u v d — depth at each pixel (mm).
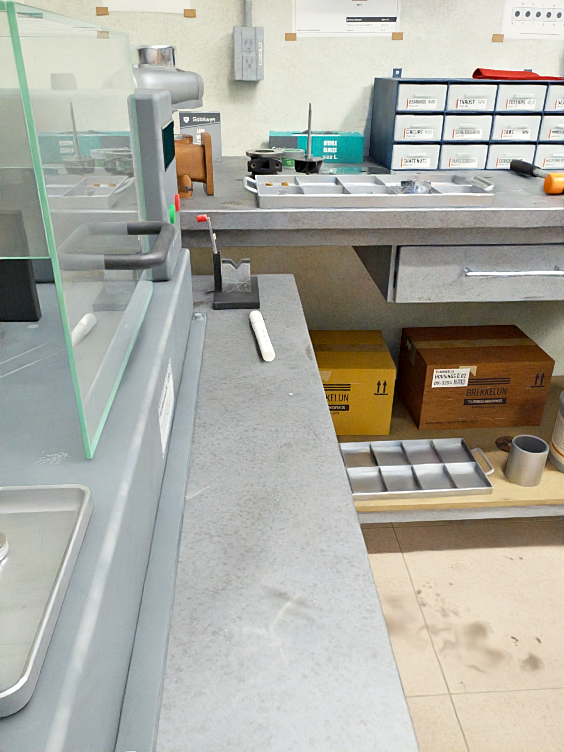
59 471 376
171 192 718
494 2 1536
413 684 1227
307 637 386
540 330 1983
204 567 439
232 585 424
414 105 1383
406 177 1267
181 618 399
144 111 617
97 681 281
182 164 1113
